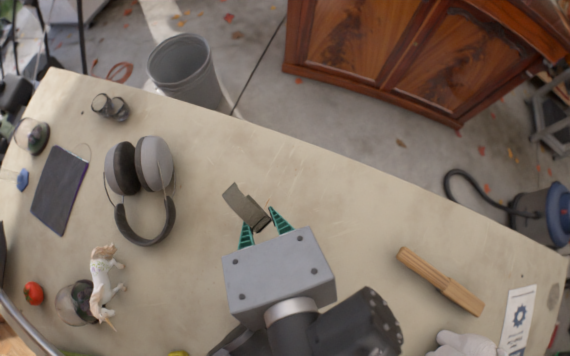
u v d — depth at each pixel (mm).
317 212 420
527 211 958
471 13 580
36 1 533
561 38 386
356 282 393
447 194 1165
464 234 412
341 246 407
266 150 443
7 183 417
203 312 377
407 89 1149
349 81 1239
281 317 195
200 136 447
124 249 397
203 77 975
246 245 298
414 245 408
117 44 1396
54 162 428
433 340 363
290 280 215
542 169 1239
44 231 396
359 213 420
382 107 1290
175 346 360
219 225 412
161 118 456
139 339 358
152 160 356
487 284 386
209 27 1411
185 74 1221
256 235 410
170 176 399
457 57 807
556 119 1069
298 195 426
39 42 1469
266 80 1312
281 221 316
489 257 400
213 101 1191
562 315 959
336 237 410
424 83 1053
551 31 397
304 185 430
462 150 1246
